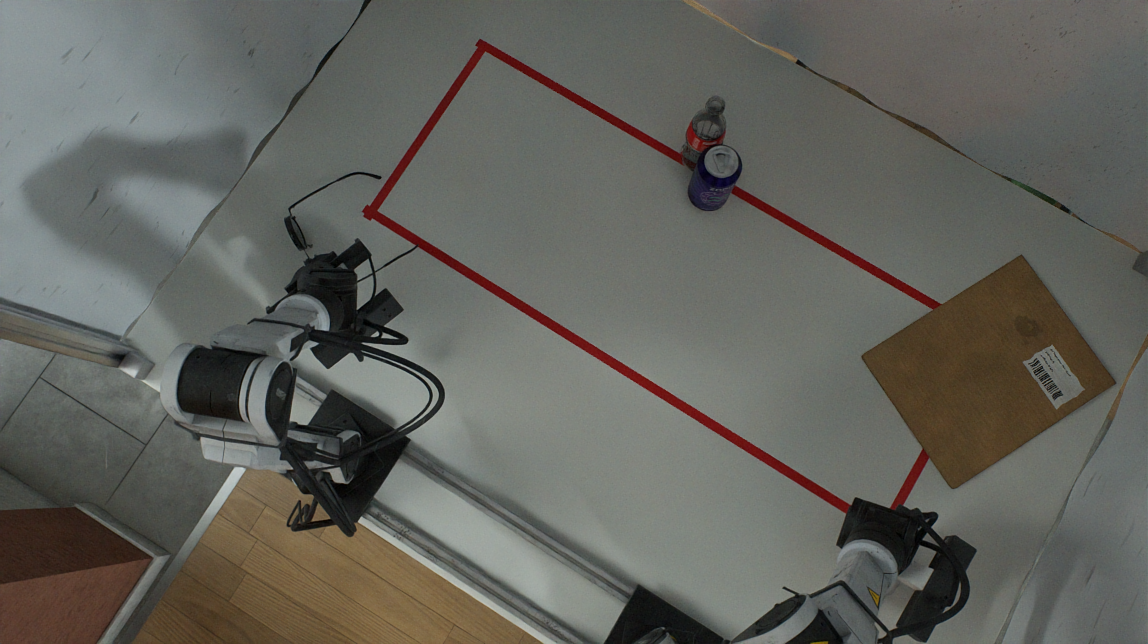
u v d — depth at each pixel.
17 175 0.861
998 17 0.971
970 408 1.161
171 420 1.896
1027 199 1.222
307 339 0.855
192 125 1.068
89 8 0.832
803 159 1.234
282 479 1.870
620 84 1.257
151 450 1.883
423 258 1.207
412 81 1.258
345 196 1.224
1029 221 1.215
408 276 1.202
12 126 0.828
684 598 1.118
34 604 1.436
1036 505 1.140
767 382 1.172
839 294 1.196
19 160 0.853
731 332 1.185
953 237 1.211
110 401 1.904
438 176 1.230
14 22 0.766
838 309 1.191
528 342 1.183
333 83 1.258
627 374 1.174
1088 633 0.953
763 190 1.225
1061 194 1.202
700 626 1.086
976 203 1.221
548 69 1.262
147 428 1.892
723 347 1.181
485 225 1.216
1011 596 1.117
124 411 1.900
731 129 1.243
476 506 1.121
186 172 1.113
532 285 1.199
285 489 1.866
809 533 1.133
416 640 1.806
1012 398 1.163
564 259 1.206
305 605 1.820
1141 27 0.874
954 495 1.142
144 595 1.824
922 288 1.197
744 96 1.253
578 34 1.272
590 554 1.129
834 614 0.718
